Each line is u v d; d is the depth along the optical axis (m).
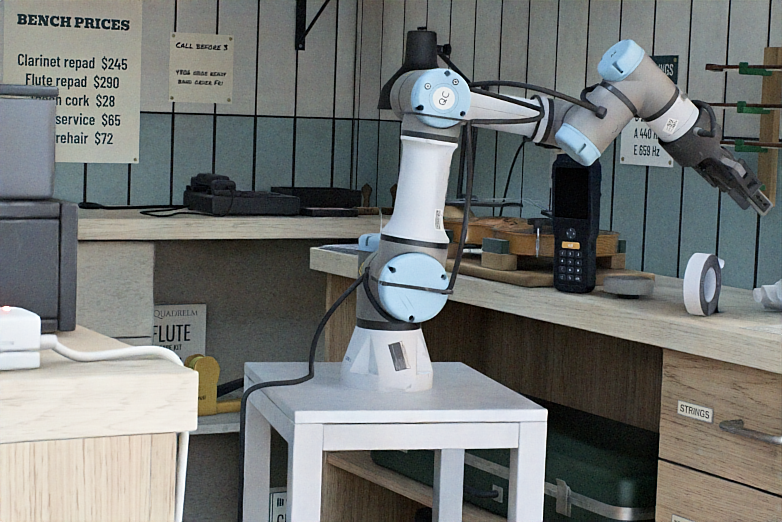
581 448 2.691
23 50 3.533
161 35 3.678
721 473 2.243
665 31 2.923
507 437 2.194
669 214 2.921
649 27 2.962
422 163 2.182
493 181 3.409
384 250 2.195
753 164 2.733
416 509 3.362
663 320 2.298
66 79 3.583
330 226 3.471
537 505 2.211
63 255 1.256
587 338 3.092
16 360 1.101
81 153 3.615
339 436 2.140
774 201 2.682
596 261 2.839
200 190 3.563
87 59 3.601
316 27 3.855
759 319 2.322
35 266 1.246
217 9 3.736
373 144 3.842
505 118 2.300
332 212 3.524
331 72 3.885
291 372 2.428
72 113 3.597
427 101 2.157
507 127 2.309
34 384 1.073
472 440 2.183
